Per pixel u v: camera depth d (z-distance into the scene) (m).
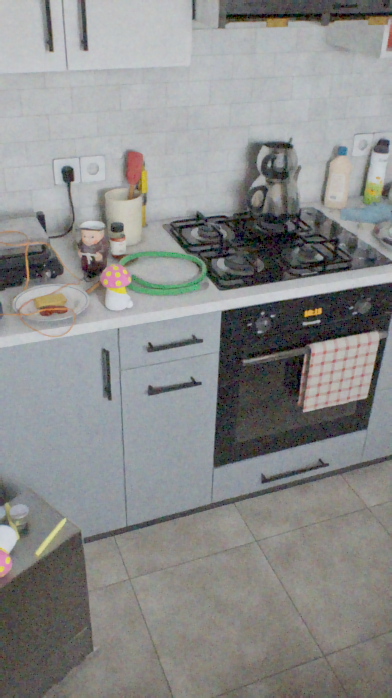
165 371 1.885
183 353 1.875
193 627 1.968
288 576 2.132
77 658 1.809
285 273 1.949
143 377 1.867
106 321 1.705
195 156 2.220
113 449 1.964
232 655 1.895
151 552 2.199
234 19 1.567
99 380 1.816
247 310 1.881
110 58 1.653
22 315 1.669
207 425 2.057
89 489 2.012
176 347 1.803
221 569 2.148
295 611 2.024
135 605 2.026
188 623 1.978
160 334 1.812
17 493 1.915
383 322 2.110
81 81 1.964
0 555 1.433
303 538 2.268
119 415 1.906
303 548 2.231
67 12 1.564
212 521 2.321
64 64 1.620
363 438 2.379
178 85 2.077
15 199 2.072
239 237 2.167
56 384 1.770
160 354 1.847
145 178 2.127
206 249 2.040
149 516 2.173
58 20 1.566
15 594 1.495
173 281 1.898
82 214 2.179
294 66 2.186
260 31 2.084
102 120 2.045
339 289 1.944
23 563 1.505
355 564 2.181
